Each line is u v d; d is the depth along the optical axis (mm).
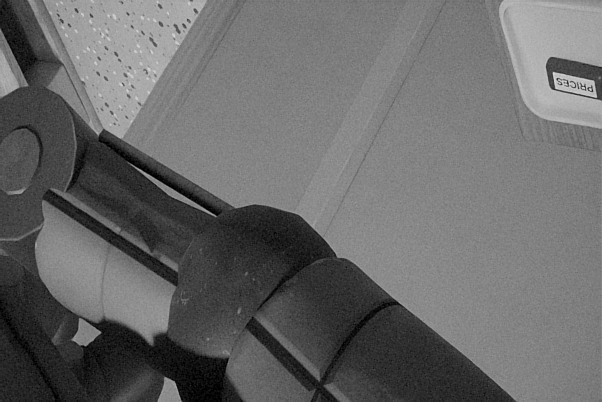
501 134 1486
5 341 219
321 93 1632
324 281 191
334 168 1517
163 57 3004
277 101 1653
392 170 1516
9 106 219
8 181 214
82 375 283
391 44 1599
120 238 205
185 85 1715
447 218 1446
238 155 1624
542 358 1300
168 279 199
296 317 187
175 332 197
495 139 1485
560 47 934
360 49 1651
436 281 1403
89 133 219
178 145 1675
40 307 250
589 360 1278
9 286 236
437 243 1432
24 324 220
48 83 3165
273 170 1587
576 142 988
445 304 1381
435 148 1511
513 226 1406
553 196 1409
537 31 937
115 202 210
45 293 252
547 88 965
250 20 1763
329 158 1529
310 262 196
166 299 199
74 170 211
